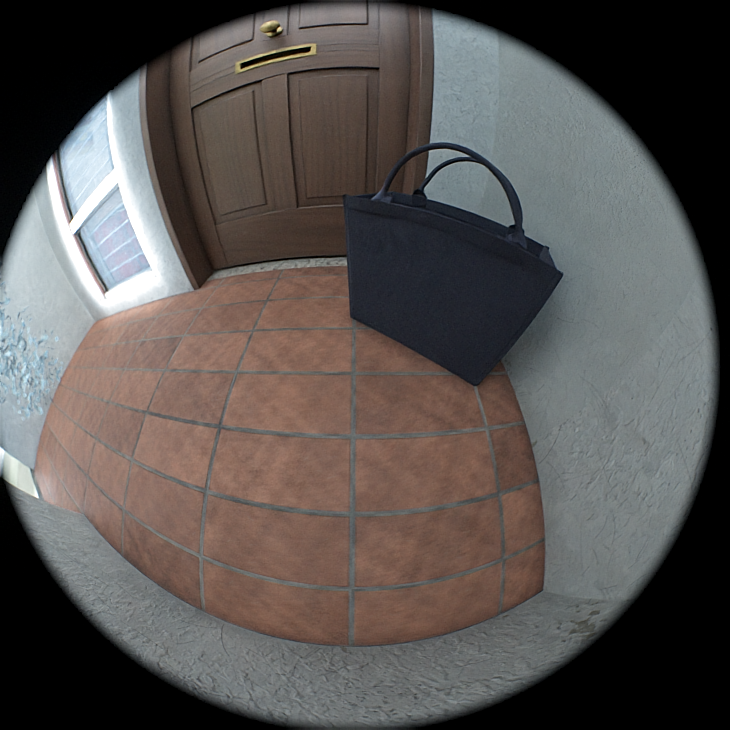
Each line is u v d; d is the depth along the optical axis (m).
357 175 0.549
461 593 0.190
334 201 0.642
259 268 0.814
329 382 0.467
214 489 0.313
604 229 0.113
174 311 0.667
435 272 0.340
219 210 0.601
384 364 0.497
